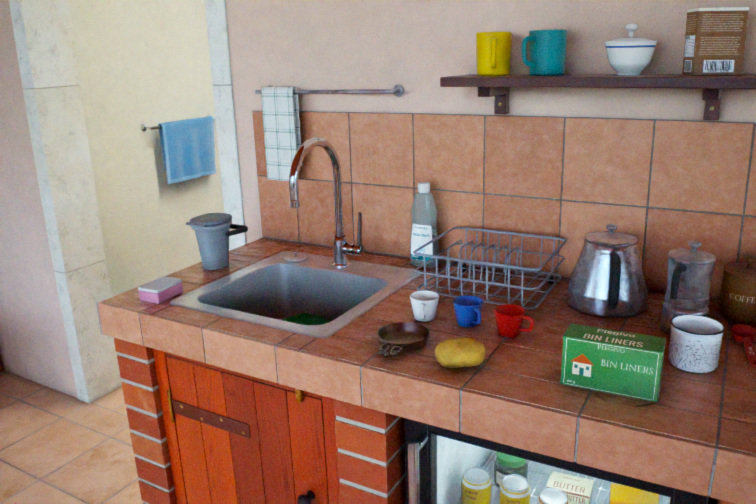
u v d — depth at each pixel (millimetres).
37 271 2803
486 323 1371
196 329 1400
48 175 2568
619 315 1368
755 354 1168
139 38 3352
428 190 1689
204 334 1391
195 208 3855
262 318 1427
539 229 1617
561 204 1574
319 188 1917
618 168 1484
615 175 1491
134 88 3365
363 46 1733
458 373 1161
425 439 1249
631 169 1470
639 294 1373
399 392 1170
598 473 1099
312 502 1432
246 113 1990
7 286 2966
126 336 1534
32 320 2933
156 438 1631
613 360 1055
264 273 1787
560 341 1274
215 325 1403
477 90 1610
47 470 2388
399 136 1741
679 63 1371
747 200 1367
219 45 1962
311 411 1357
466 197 1692
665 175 1437
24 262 2837
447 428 1139
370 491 1312
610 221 1524
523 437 1067
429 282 1626
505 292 1543
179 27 3578
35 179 2631
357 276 1696
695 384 1091
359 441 1285
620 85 1285
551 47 1374
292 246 1971
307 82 1851
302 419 1376
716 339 1108
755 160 1339
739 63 1246
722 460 913
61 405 2852
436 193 1732
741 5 1285
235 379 1448
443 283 1616
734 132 1345
